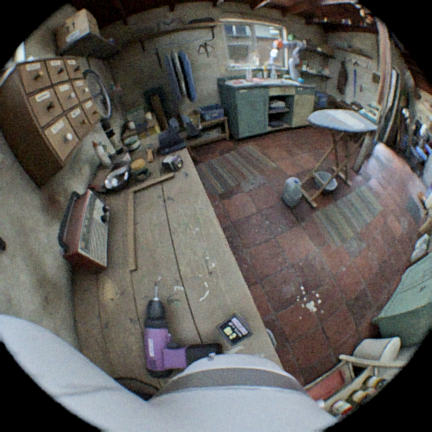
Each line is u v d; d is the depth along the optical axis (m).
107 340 0.251
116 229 0.484
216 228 0.434
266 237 1.302
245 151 2.093
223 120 2.063
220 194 1.680
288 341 0.744
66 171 0.514
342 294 0.839
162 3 0.599
